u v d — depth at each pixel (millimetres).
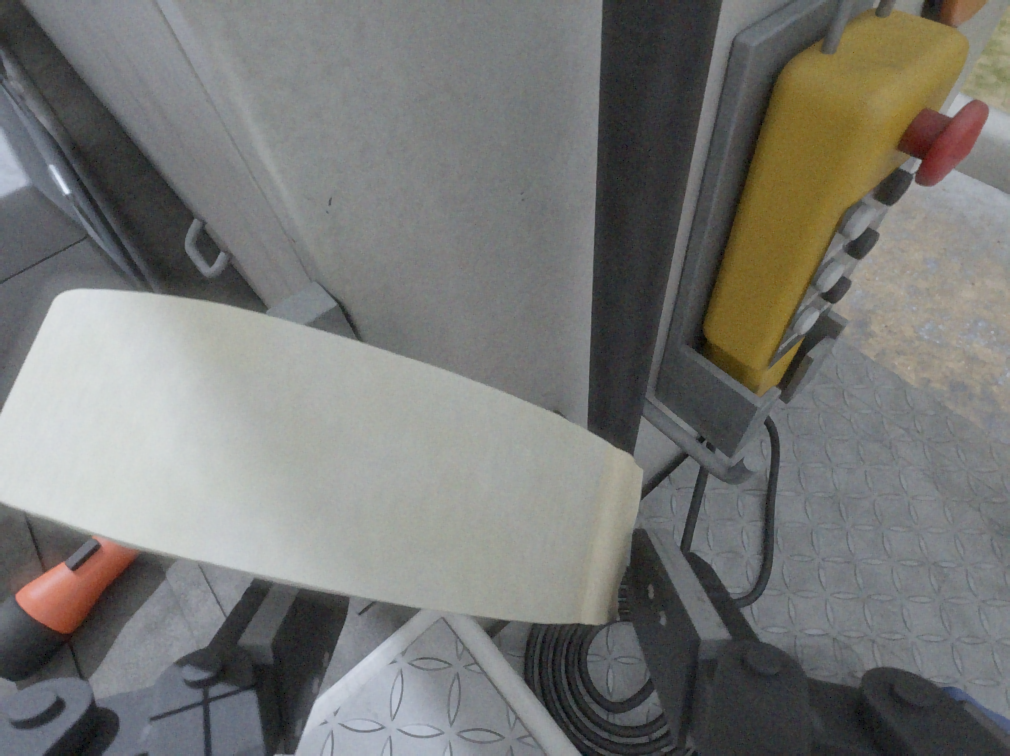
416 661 343
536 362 278
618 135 126
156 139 368
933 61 216
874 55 218
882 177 250
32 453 76
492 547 82
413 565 75
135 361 75
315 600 100
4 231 414
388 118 143
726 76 231
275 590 96
